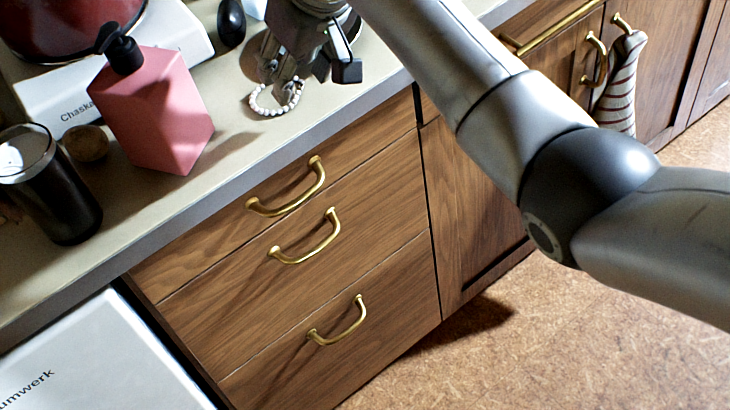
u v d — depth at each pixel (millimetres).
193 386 1041
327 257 1105
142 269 866
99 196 821
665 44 1418
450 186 1210
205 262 931
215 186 806
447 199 1231
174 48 884
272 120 855
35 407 846
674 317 1588
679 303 373
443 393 1558
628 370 1531
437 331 1648
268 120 856
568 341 1589
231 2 927
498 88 490
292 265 1059
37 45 851
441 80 516
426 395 1560
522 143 479
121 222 793
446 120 529
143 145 792
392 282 1289
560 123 484
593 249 423
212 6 1007
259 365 1175
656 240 374
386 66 883
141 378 941
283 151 838
